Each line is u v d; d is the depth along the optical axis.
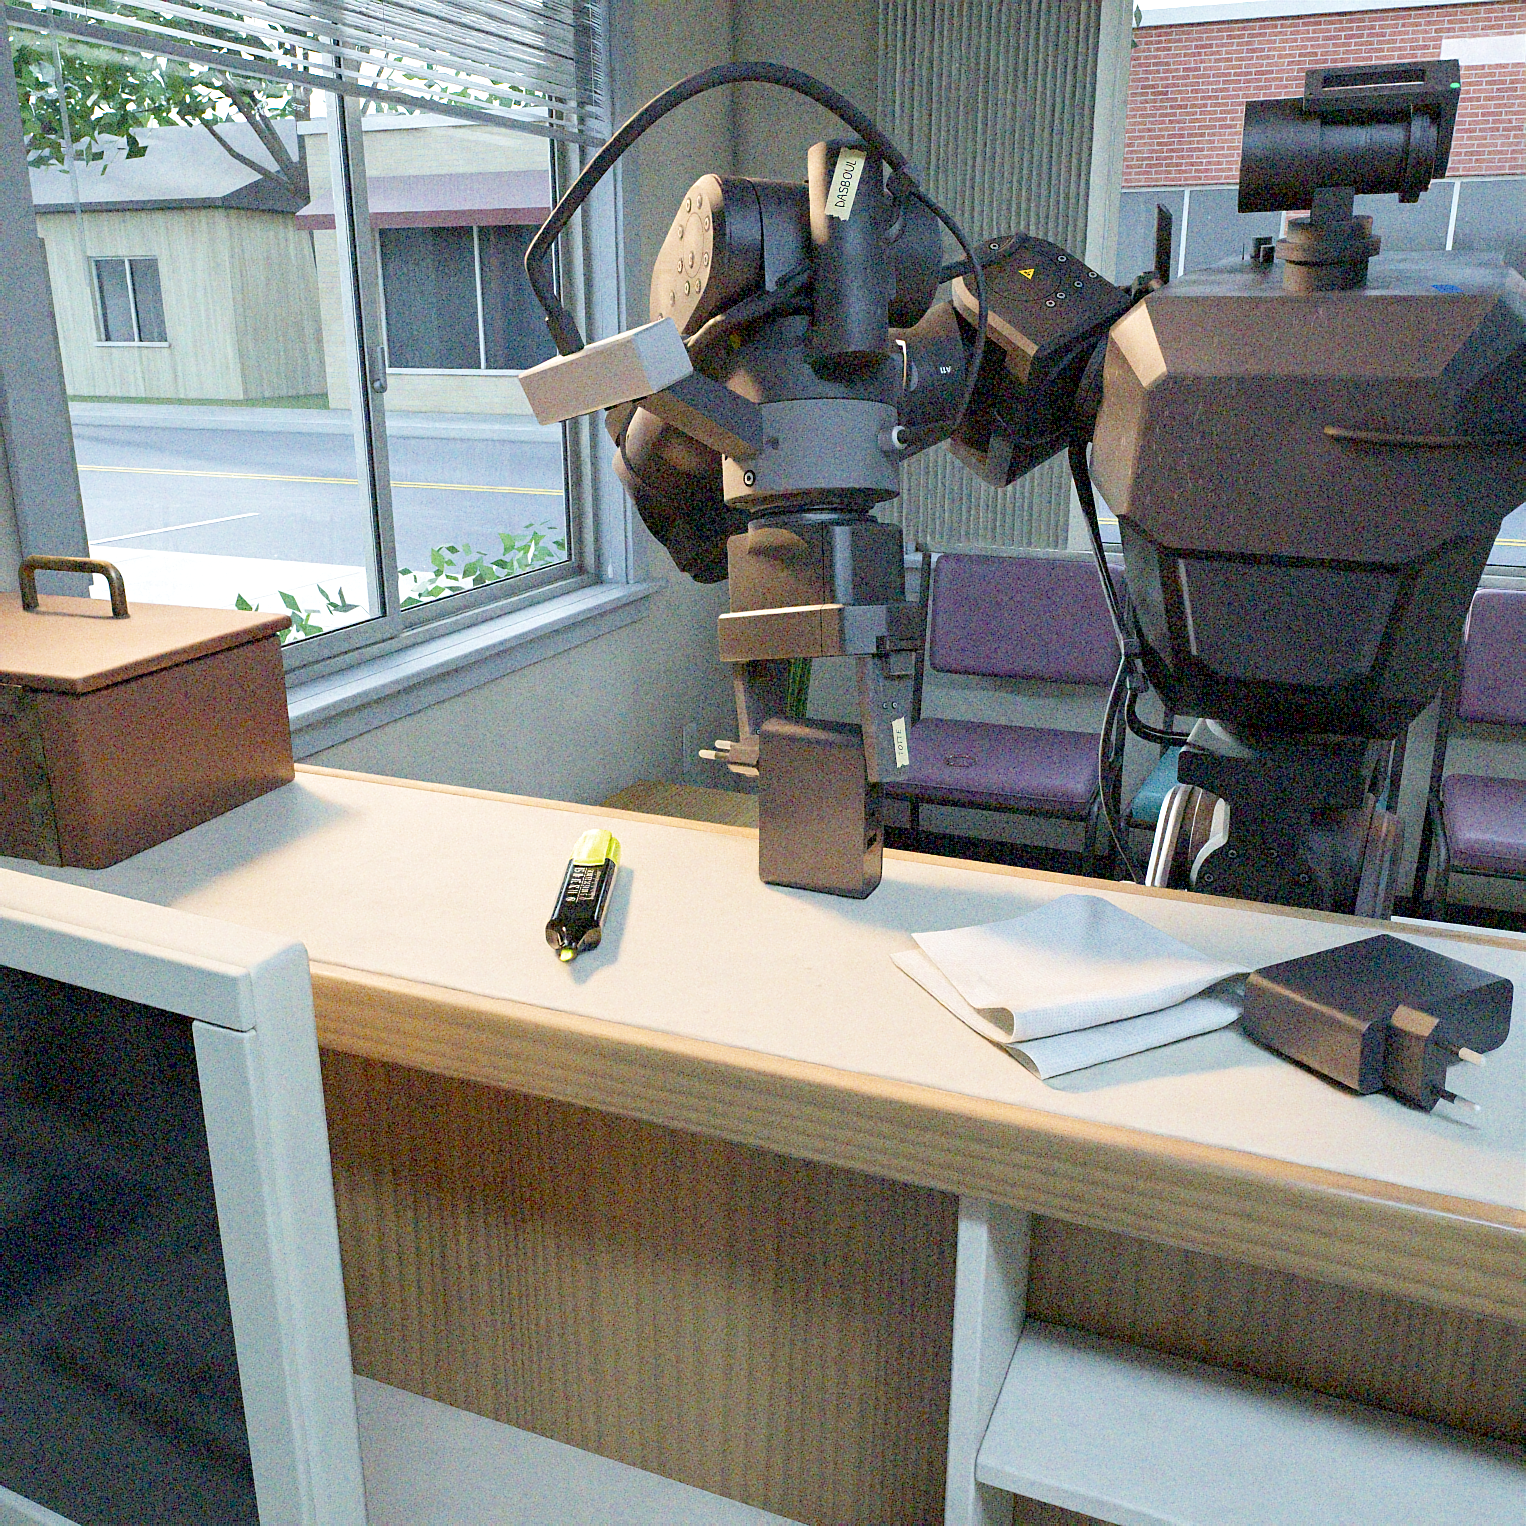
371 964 0.638
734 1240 0.719
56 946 0.496
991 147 2.968
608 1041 0.575
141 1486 0.579
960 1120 0.521
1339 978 0.553
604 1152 0.736
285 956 0.479
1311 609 0.933
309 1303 0.512
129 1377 0.561
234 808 0.840
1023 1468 0.576
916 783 2.900
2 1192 0.564
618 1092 0.579
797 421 0.665
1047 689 3.379
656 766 3.300
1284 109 0.872
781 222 0.663
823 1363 0.719
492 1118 0.760
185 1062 0.492
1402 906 3.199
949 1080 0.541
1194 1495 0.563
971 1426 0.576
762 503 0.691
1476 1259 0.461
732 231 0.654
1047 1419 0.601
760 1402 0.743
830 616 0.667
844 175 0.636
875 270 0.643
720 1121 0.563
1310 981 0.552
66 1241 0.554
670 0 2.943
